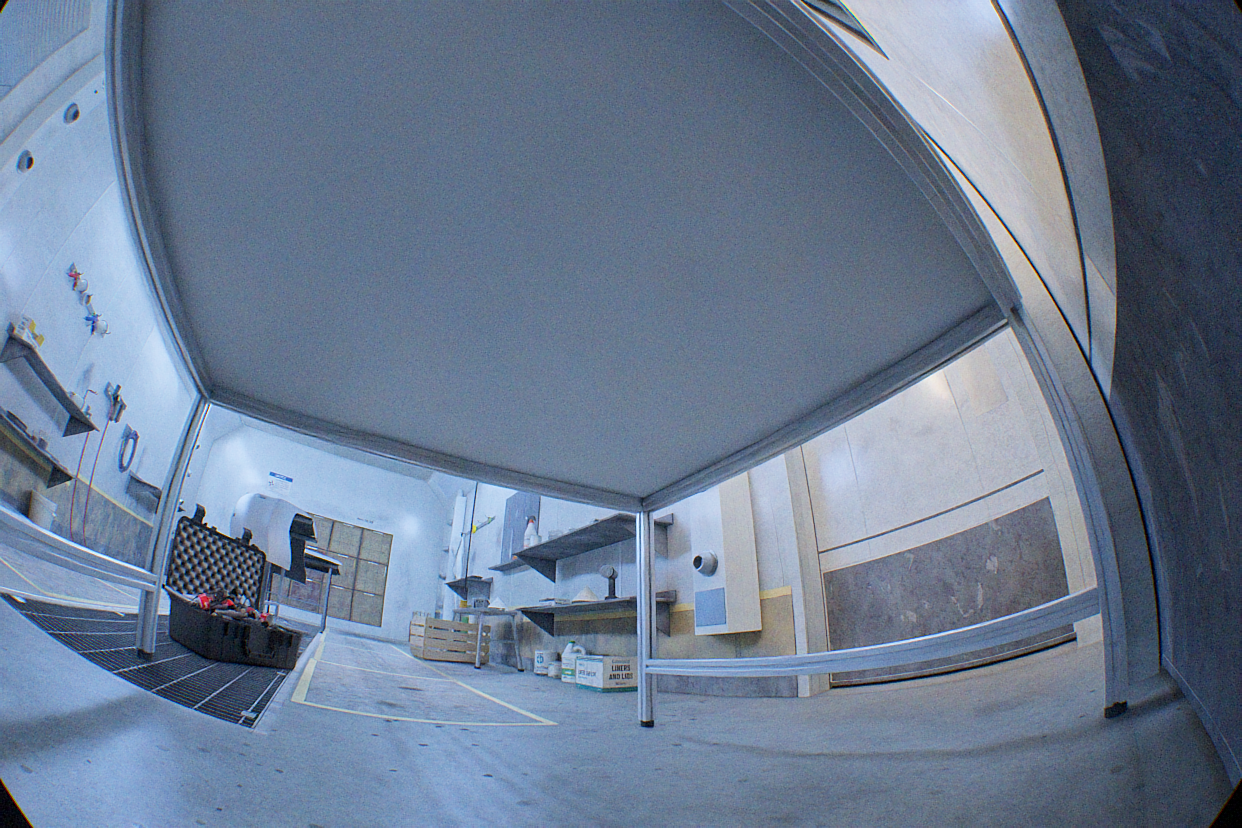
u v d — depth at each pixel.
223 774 0.253
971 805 0.245
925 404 1.533
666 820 0.428
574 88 0.392
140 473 2.767
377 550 6.132
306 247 0.546
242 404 0.905
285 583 5.000
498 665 3.443
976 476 1.267
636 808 0.478
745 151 0.454
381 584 5.928
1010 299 0.573
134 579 0.492
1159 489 0.271
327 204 0.488
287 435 5.714
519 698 1.612
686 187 0.502
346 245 0.554
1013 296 0.553
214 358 0.772
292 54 0.299
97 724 0.142
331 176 0.452
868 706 0.973
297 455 5.908
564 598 3.085
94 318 1.566
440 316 0.701
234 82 0.300
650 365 0.826
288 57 0.300
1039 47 0.145
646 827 0.406
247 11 0.231
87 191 1.094
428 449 1.165
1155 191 0.109
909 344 0.752
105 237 1.483
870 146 0.426
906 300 0.650
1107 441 0.468
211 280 0.569
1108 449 0.463
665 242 0.579
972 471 1.287
